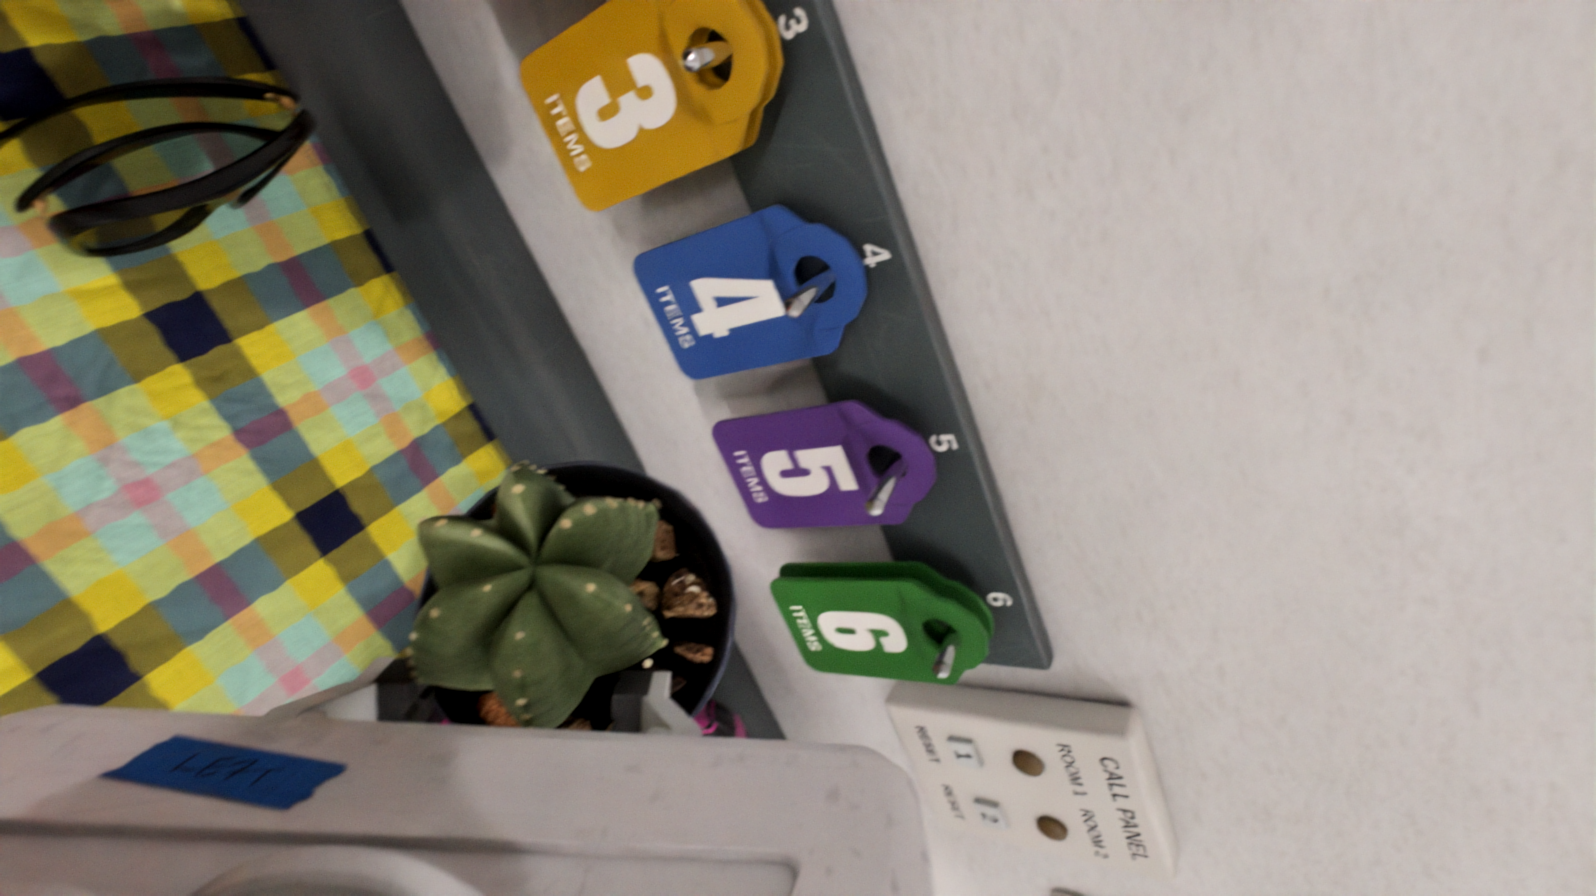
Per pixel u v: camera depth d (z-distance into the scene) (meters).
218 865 0.135
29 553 0.355
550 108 0.423
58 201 0.373
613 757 0.169
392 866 0.118
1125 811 0.519
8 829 0.138
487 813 0.149
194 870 0.133
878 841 0.150
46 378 0.365
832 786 0.165
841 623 0.529
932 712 0.571
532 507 0.183
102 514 0.376
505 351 0.552
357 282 0.477
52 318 0.368
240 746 0.162
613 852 0.144
